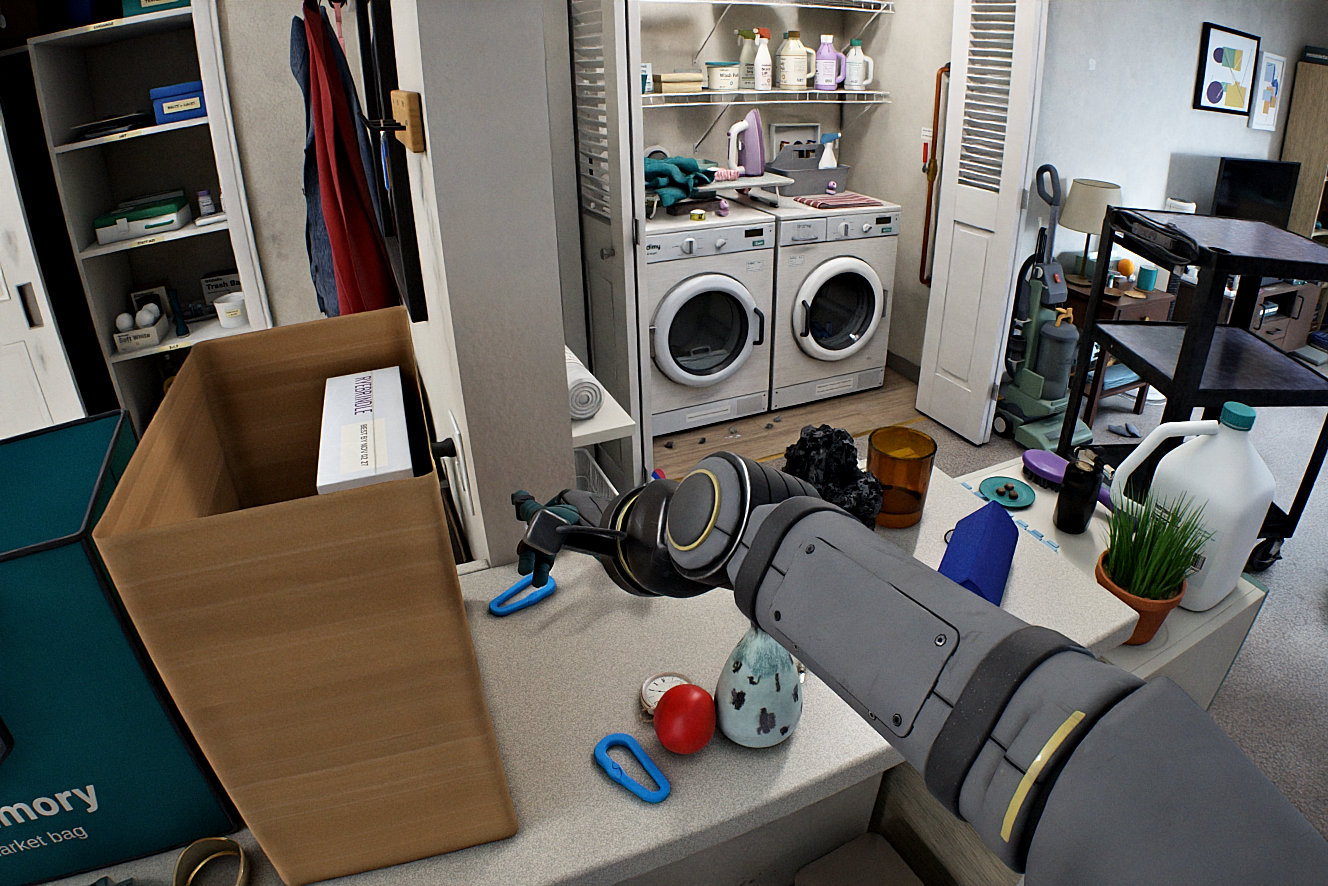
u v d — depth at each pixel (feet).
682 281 9.111
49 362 5.740
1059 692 0.621
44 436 1.681
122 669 1.407
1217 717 5.338
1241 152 11.038
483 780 1.638
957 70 8.208
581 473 8.399
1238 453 2.612
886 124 10.615
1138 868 0.487
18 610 1.243
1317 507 7.910
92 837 1.526
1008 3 7.937
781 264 9.530
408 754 1.528
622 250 6.457
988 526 2.540
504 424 2.552
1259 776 0.506
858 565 0.898
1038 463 3.757
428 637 1.410
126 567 1.124
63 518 1.781
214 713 1.313
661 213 9.405
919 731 0.735
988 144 8.197
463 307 2.318
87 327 7.814
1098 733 0.554
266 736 1.380
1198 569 2.734
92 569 1.296
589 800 1.878
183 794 1.608
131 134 5.928
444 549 1.336
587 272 7.458
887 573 0.868
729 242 9.077
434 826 1.661
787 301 9.815
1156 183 10.371
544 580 1.755
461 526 3.856
